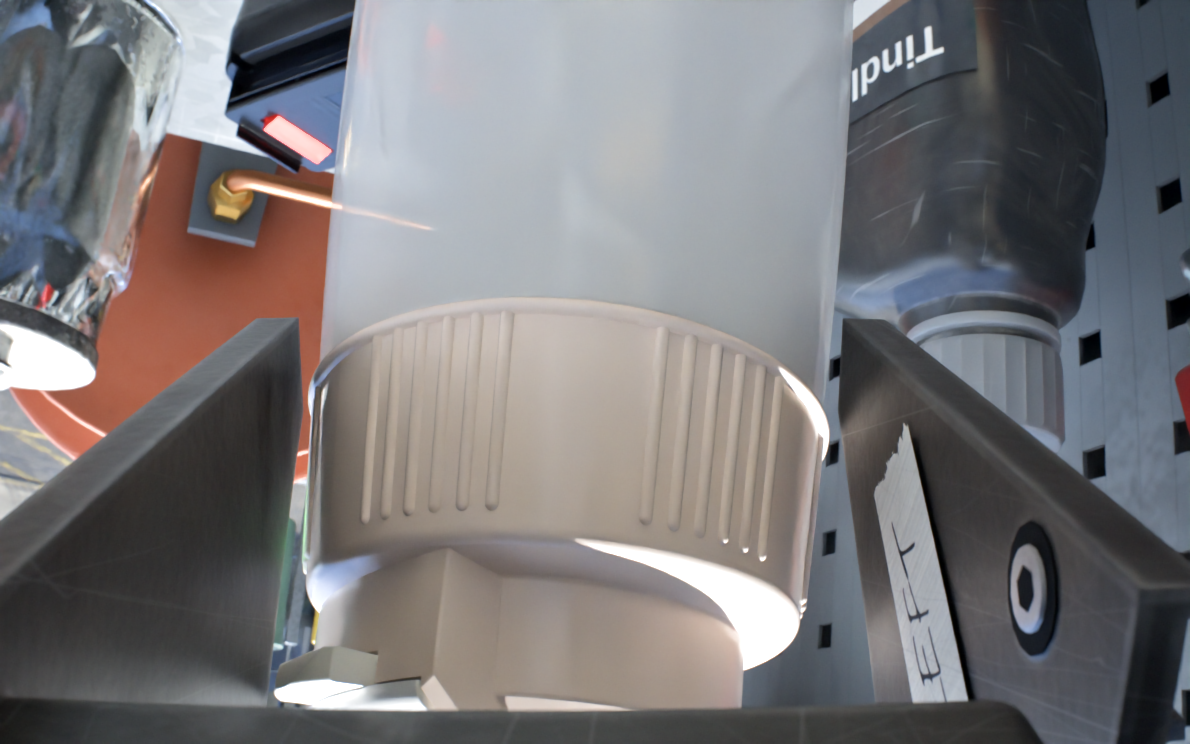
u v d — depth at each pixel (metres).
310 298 0.805
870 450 0.117
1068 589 0.069
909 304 0.297
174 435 0.086
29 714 0.056
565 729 0.057
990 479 0.083
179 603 0.087
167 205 0.784
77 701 0.058
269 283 0.796
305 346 0.797
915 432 0.102
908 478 0.102
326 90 0.467
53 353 0.489
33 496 0.071
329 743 0.055
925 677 0.096
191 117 0.631
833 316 0.534
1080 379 0.379
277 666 9.759
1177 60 0.362
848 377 0.127
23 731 0.055
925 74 0.296
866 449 0.119
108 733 0.055
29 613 0.061
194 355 0.766
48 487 0.073
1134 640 0.060
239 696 0.102
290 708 0.058
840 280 0.316
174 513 0.086
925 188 0.292
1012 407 0.275
